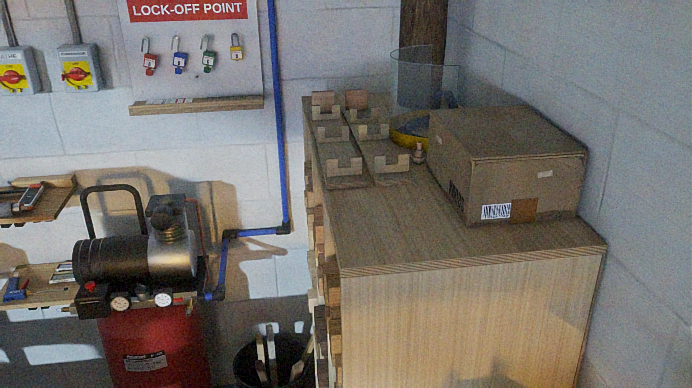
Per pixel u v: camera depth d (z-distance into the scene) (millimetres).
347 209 1026
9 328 2168
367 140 1305
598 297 959
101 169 1939
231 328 2320
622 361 903
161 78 1815
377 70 1924
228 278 2210
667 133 761
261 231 2102
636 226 842
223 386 2442
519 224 971
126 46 1756
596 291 950
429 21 1442
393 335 928
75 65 1710
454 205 1020
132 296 1795
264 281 2240
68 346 2243
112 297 1669
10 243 2012
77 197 1972
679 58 728
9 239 2005
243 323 2317
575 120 991
